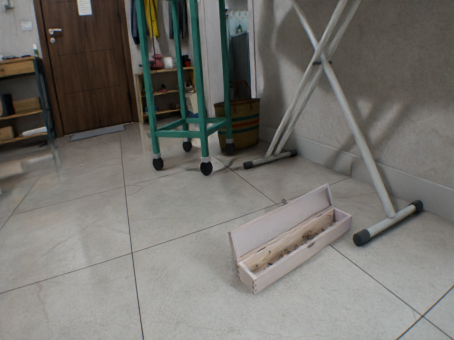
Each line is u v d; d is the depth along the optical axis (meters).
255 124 1.787
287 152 1.519
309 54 1.340
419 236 0.751
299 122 1.518
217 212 1.029
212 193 1.190
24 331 0.569
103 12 2.896
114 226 0.998
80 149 2.267
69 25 2.780
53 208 1.193
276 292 0.635
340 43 1.137
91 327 0.579
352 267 0.677
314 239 0.736
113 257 0.820
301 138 1.513
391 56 0.920
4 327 0.579
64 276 0.748
